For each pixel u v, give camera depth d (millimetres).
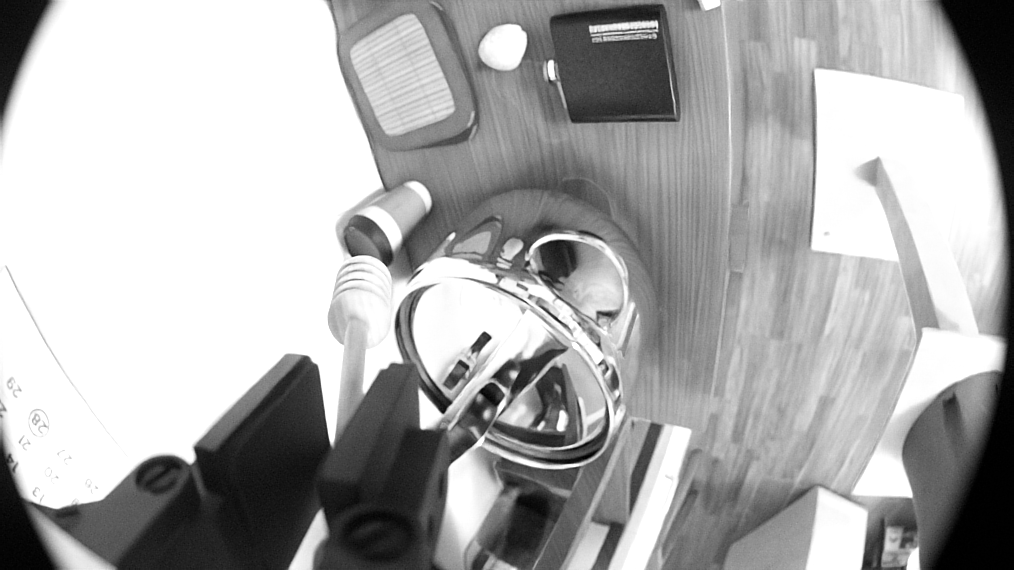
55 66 219
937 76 656
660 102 348
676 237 437
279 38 435
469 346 409
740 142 869
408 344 488
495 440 512
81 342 287
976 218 739
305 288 527
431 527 72
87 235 287
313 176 515
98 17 245
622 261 334
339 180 551
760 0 869
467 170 519
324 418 97
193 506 54
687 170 393
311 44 474
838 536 1394
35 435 230
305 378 88
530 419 429
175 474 55
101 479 294
